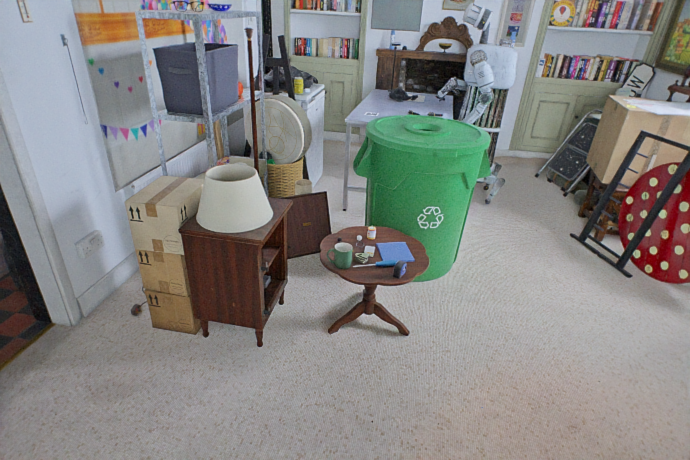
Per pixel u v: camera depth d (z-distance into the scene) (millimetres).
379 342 2086
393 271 1895
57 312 2060
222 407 1720
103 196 2191
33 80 1711
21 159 1686
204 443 1579
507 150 4612
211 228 1744
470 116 3227
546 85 4261
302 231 2721
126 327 2102
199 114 2084
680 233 2515
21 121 1683
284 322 2184
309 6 4392
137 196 1809
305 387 1826
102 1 2010
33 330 2056
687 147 2437
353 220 3228
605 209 3009
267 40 2911
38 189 1788
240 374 1873
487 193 3808
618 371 1986
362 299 2170
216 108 2143
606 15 3934
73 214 2009
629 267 2803
